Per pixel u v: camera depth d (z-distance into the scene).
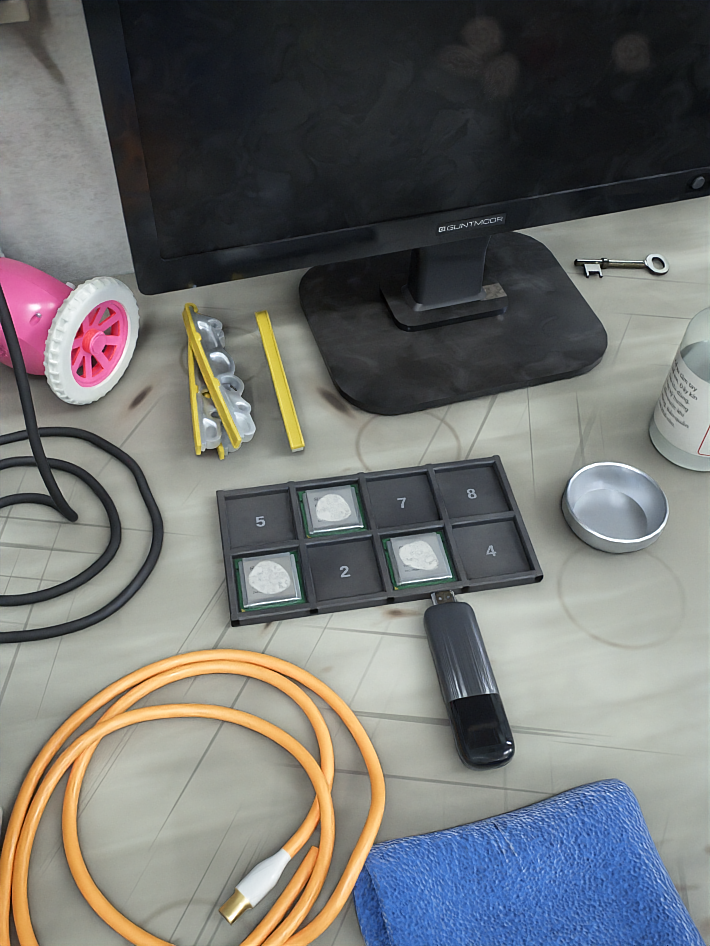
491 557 0.575
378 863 0.440
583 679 0.528
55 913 0.444
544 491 0.614
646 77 0.591
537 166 0.618
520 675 0.529
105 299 0.614
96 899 0.442
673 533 0.594
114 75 0.488
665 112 0.616
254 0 0.483
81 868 0.451
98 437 0.628
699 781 0.491
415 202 0.610
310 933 0.428
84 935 0.438
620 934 0.435
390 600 0.552
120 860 0.460
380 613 0.552
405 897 0.433
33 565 0.569
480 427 0.649
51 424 0.643
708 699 0.521
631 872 0.446
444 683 0.512
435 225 0.626
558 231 0.794
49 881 0.453
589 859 0.450
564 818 0.457
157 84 0.500
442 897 0.438
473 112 0.572
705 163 0.660
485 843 0.448
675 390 0.596
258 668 0.520
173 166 0.539
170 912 0.445
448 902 0.438
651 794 0.486
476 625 0.535
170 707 0.504
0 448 0.628
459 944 0.429
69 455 0.625
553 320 0.707
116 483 0.611
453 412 0.657
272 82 0.519
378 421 0.651
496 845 0.448
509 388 0.666
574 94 0.584
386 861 0.441
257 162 0.553
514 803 0.482
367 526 0.588
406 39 0.524
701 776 0.493
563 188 0.638
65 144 0.658
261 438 0.638
